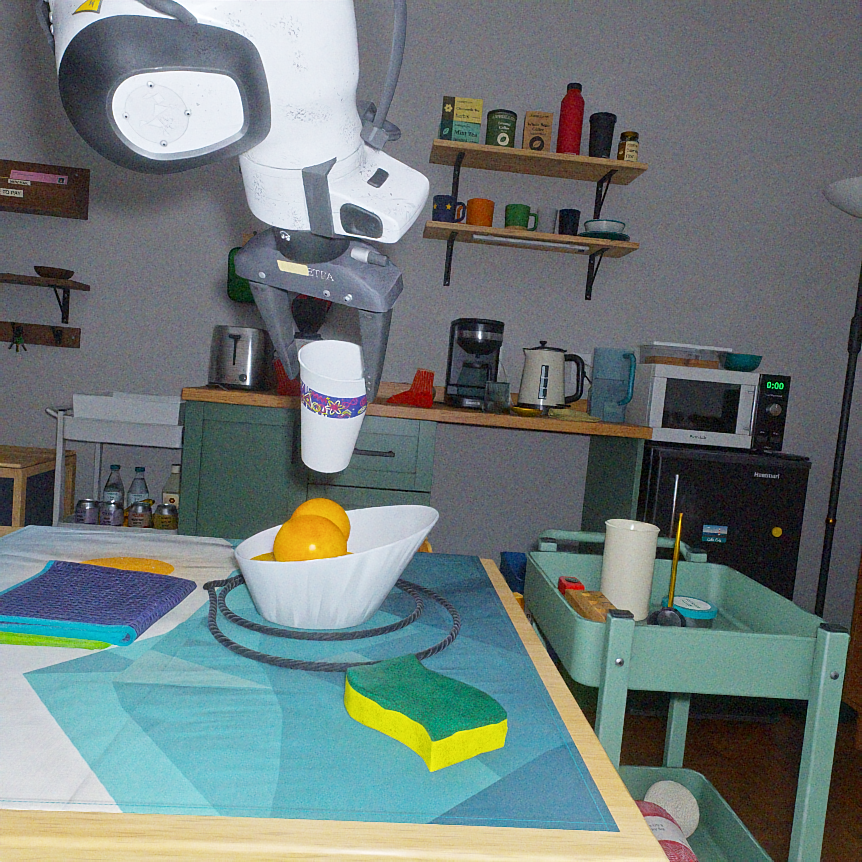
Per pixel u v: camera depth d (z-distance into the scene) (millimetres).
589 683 695
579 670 700
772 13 2474
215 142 406
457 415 1966
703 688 702
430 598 774
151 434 2047
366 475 1988
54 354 2394
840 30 2496
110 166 2358
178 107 385
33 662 536
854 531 2654
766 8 2471
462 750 446
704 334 2550
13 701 476
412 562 916
